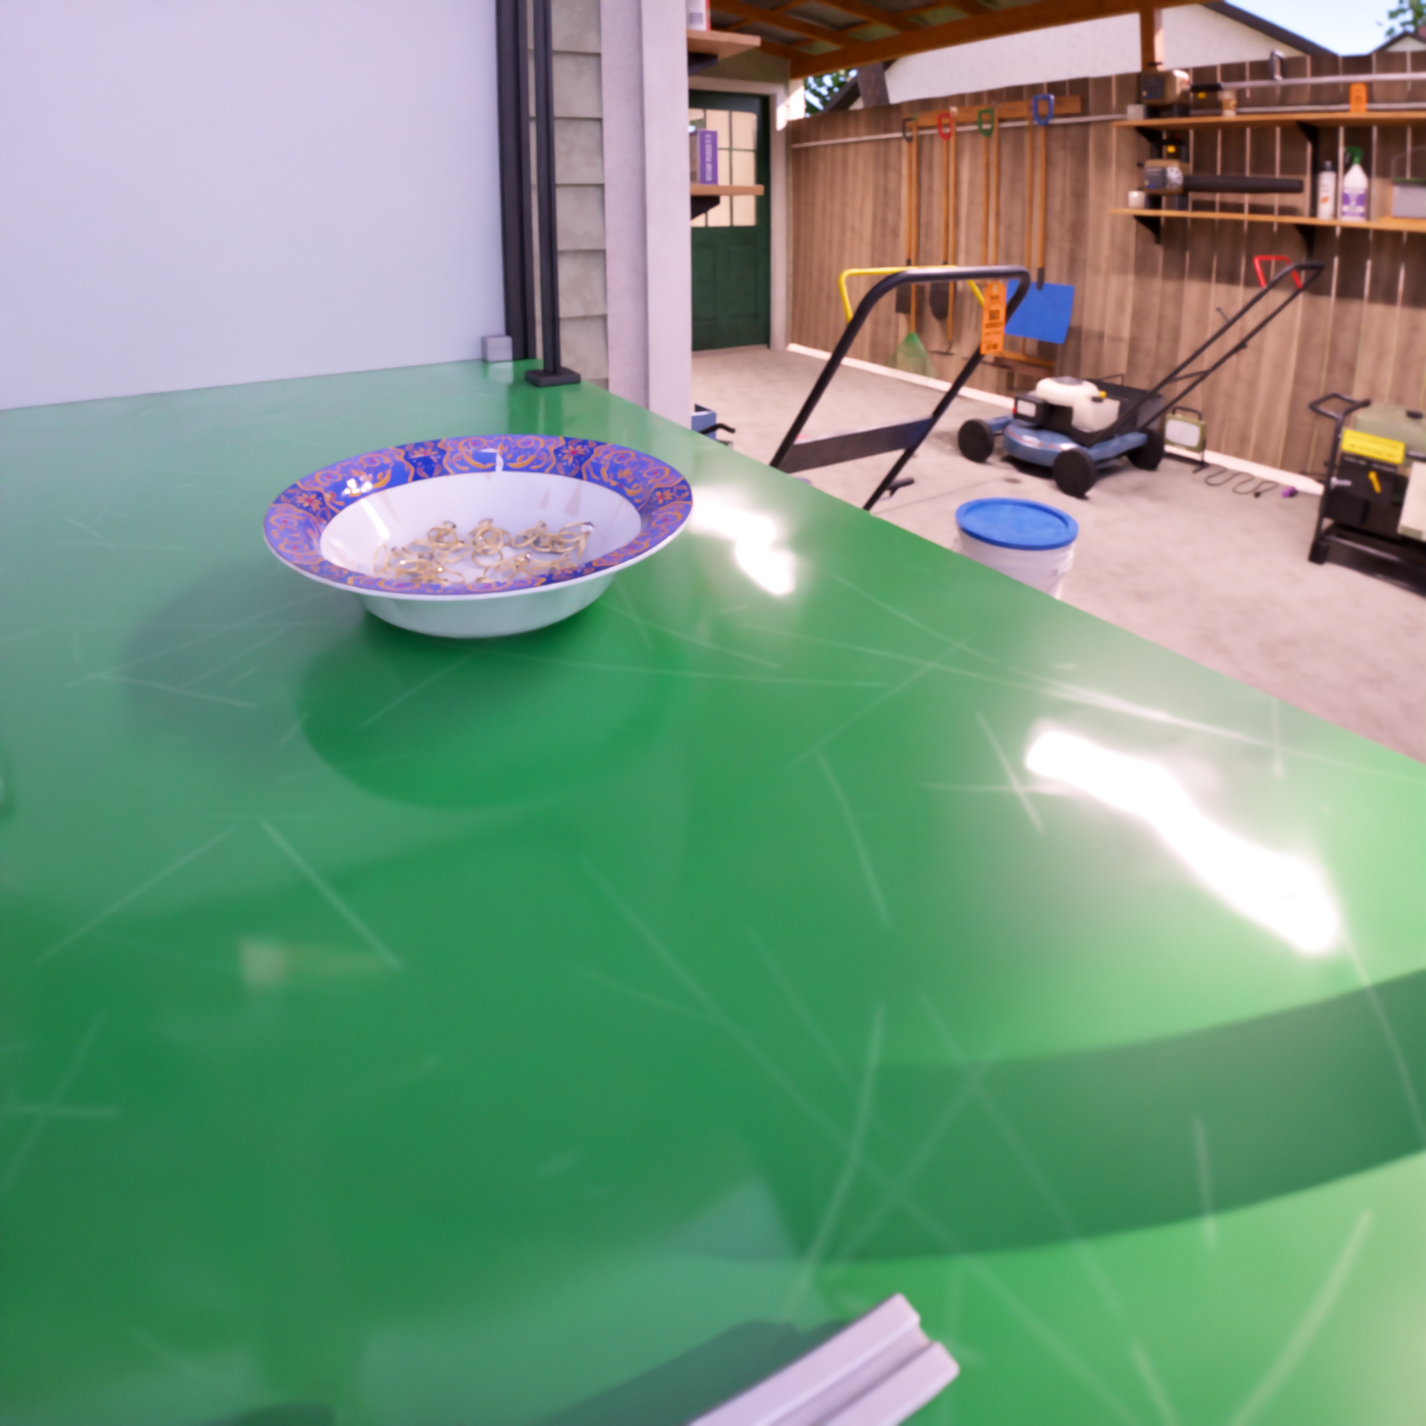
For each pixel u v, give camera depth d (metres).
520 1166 0.135
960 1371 0.078
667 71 1.338
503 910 0.221
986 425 3.203
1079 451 2.734
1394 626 1.536
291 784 0.278
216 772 0.280
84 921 0.195
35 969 0.172
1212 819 0.217
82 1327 0.080
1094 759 0.265
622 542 0.456
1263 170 2.675
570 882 0.233
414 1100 0.152
